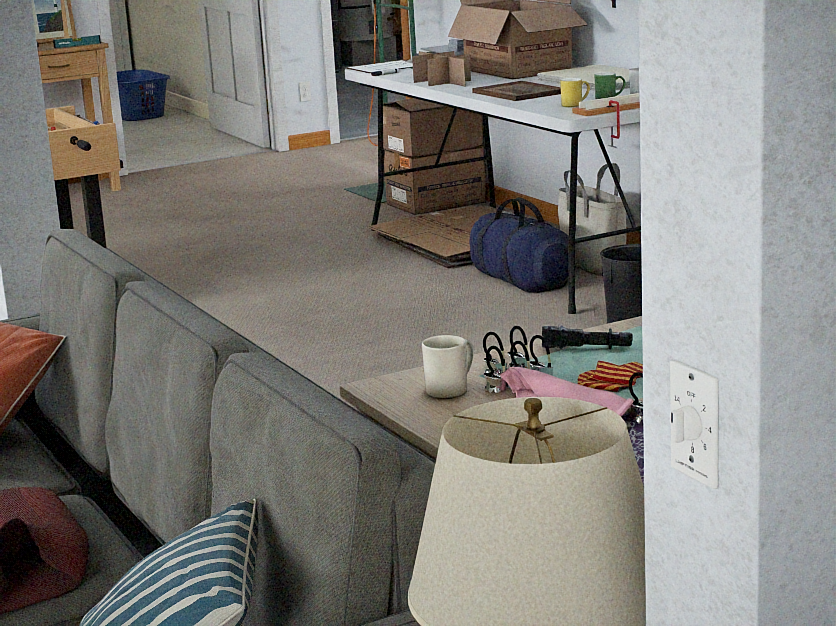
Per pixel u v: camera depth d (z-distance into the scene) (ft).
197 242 23.178
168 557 7.800
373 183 26.366
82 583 9.271
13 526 9.289
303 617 7.795
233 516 8.096
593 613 5.504
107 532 10.017
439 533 5.687
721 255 4.689
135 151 30.546
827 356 4.760
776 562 4.868
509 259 19.701
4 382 11.196
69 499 10.545
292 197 25.782
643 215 5.009
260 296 20.204
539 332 18.103
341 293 20.129
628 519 5.599
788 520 4.849
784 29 4.374
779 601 4.916
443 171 24.145
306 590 7.792
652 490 5.264
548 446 5.692
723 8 4.467
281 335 18.543
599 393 8.831
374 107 34.014
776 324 4.628
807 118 4.493
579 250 20.509
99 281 10.880
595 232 20.102
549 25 20.538
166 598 7.399
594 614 5.505
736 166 4.548
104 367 10.854
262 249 22.559
